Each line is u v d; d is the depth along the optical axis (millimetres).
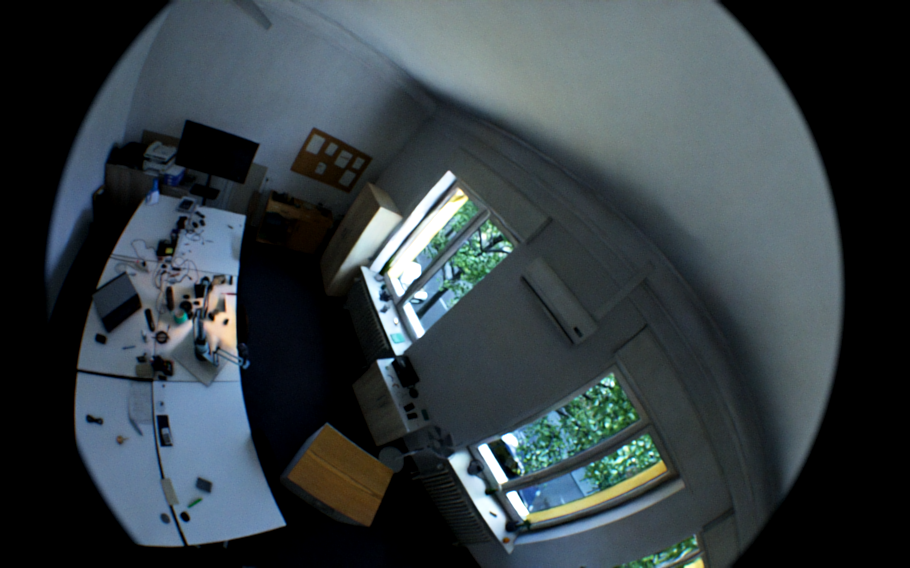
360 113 2831
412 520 1956
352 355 3318
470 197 2898
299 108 2291
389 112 3029
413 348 2859
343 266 3447
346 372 3034
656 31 174
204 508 508
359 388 2764
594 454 1613
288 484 1259
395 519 1861
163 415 682
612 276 1613
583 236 1817
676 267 1156
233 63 1202
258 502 838
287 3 904
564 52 551
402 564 1397
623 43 306
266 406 1908
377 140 3346
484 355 2269
